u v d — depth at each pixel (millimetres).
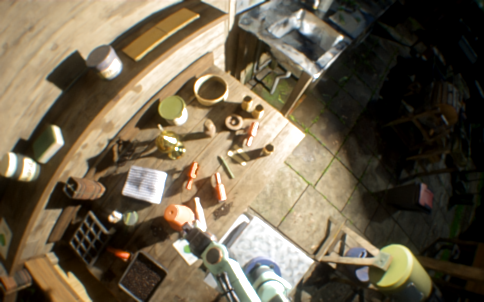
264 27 862
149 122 767
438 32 2530
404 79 2319
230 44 1004
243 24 840
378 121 2019
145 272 651
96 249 608
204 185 783
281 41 866
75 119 331
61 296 447
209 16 434
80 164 551
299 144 1763
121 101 561
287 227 1641
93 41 300
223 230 774
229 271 260
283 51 857
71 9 184
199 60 755
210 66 854
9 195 256
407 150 1988
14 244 244
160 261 705
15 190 265
